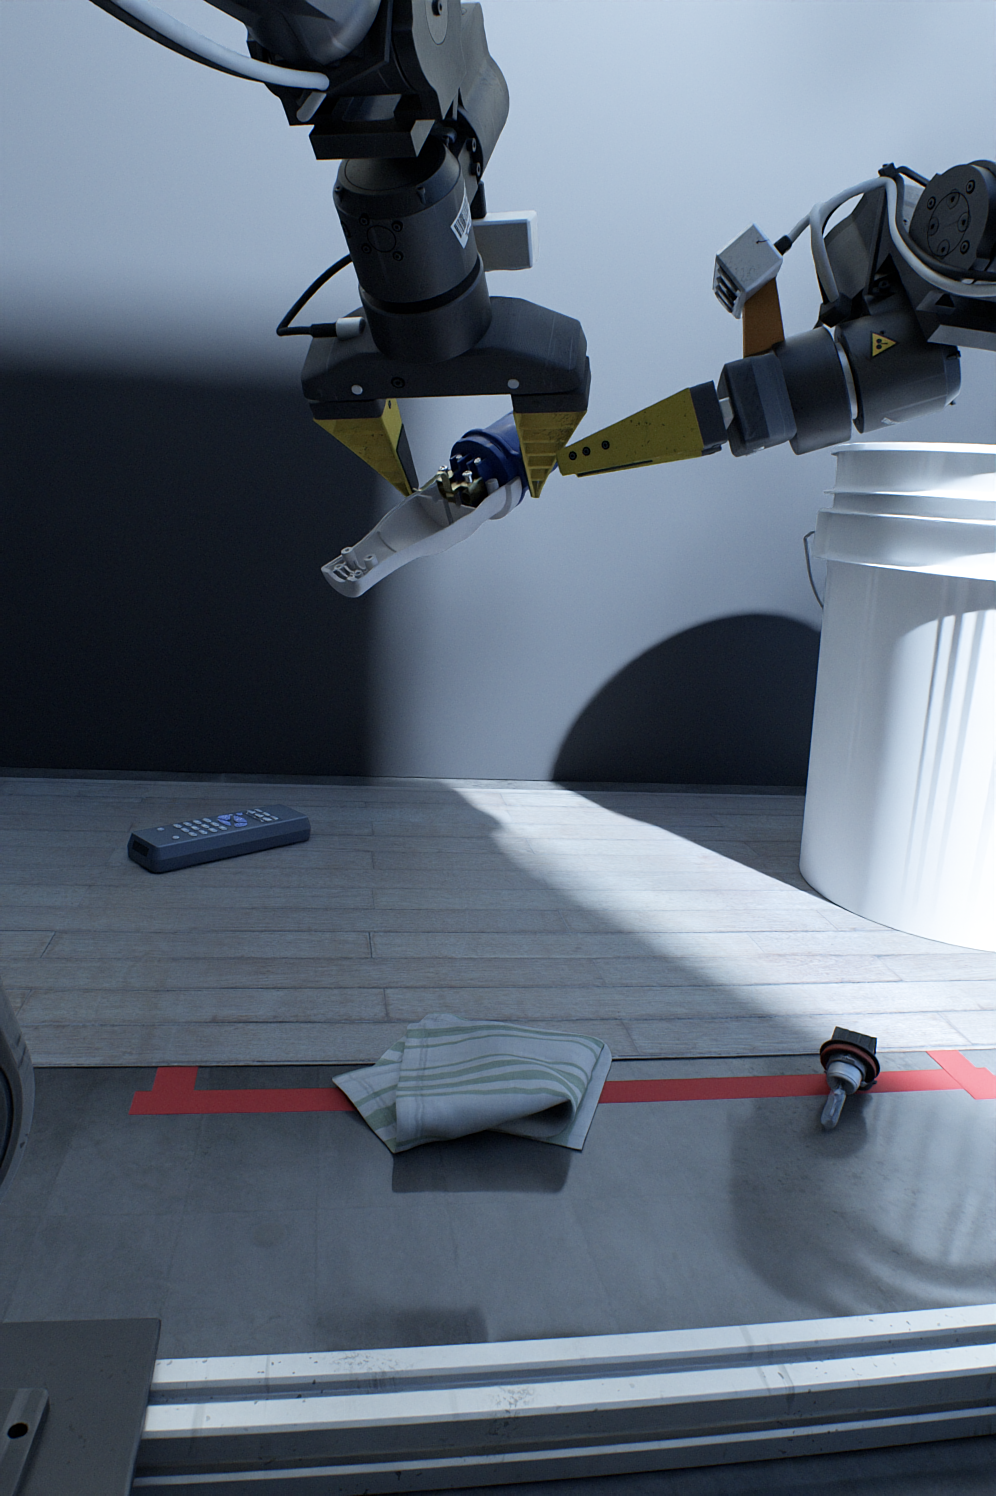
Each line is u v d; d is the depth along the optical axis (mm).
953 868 765
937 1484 336
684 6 989
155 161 954
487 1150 501
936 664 746
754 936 770
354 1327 388
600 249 1030
